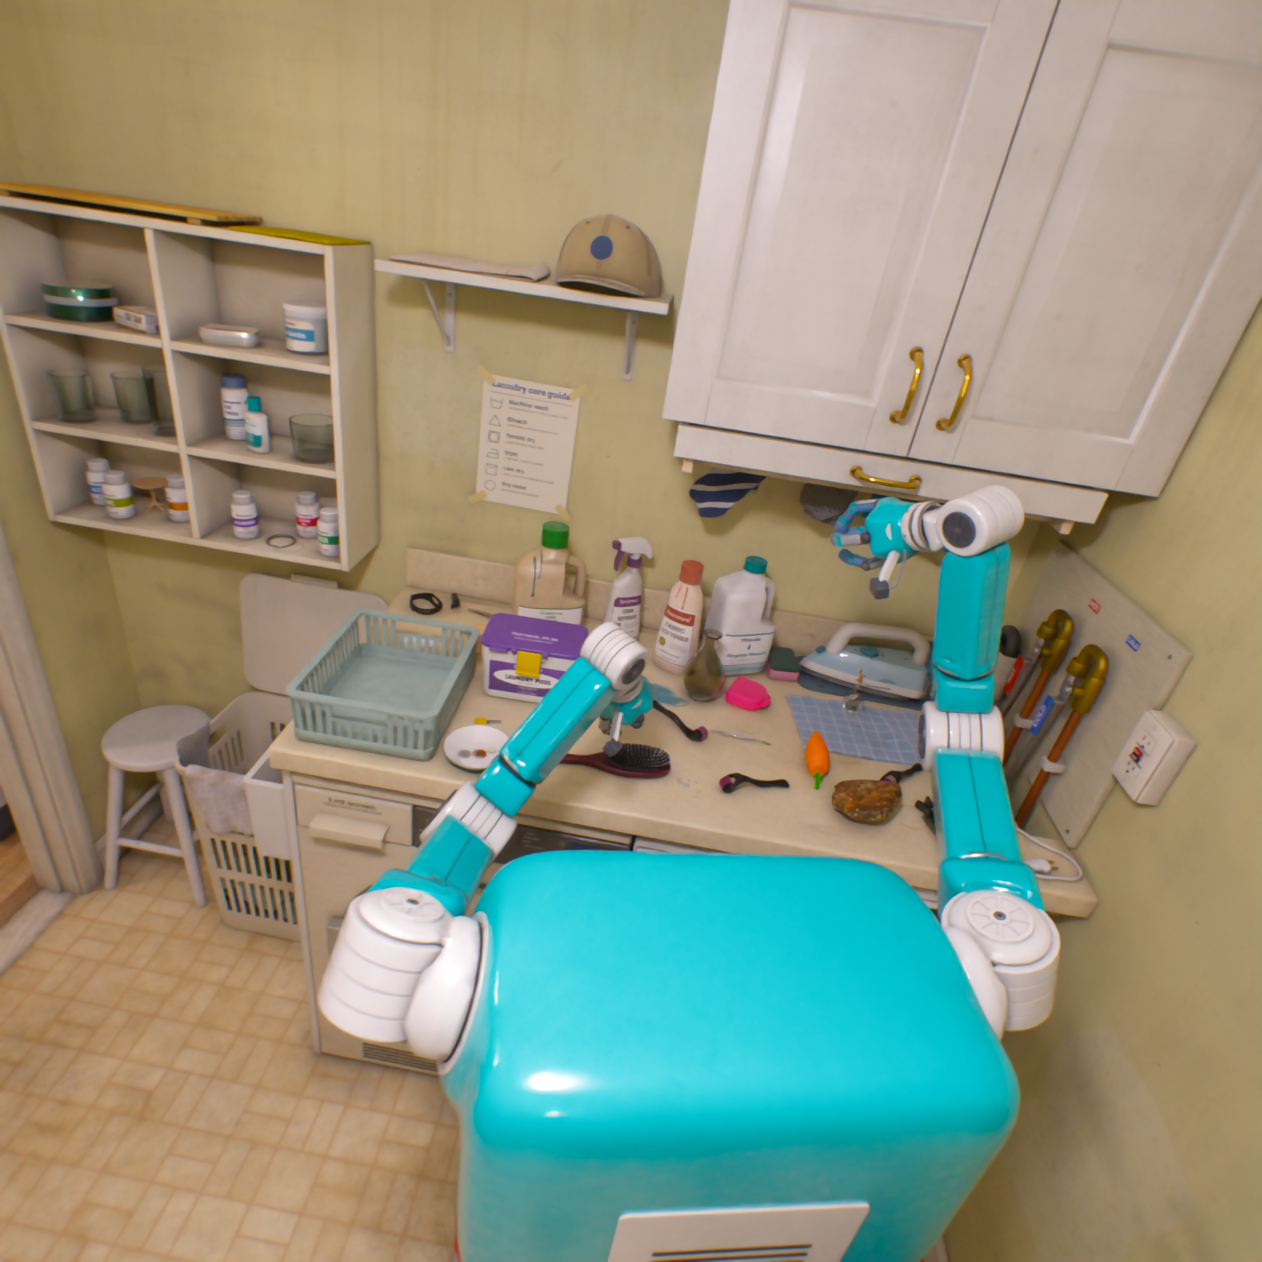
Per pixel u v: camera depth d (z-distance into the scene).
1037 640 1.375
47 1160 1.445
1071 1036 1.166
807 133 1.002
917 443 1.175
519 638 1.375
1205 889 0.958
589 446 1.566
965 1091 0.518
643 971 0.559
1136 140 0.963
